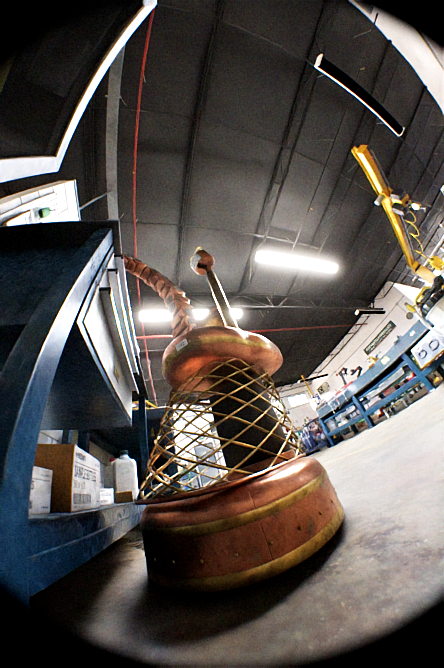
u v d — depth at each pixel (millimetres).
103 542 219
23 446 126
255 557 205
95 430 1280
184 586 183
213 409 811
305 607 114
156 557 236
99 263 431
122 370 652
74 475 250
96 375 420
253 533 234
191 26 1248
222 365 610
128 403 691
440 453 345
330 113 2573
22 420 135
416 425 876
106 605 146
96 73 200
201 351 603
